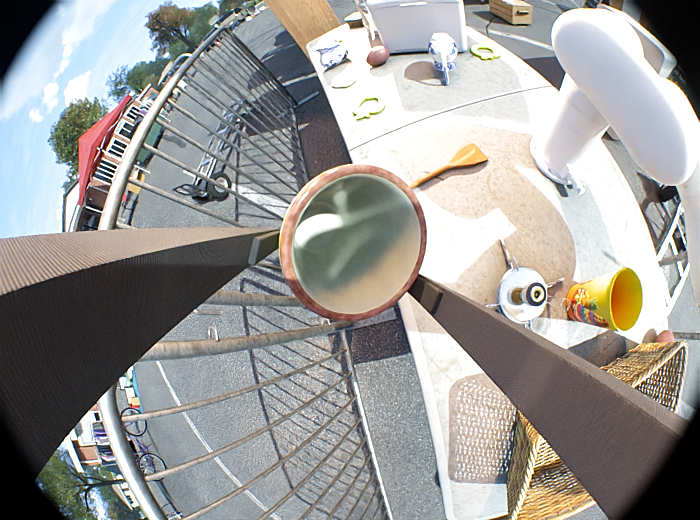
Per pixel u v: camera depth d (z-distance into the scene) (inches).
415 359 12.43
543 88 10.87
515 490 4.38
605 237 7.76
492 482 7.17
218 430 55.00
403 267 2.93
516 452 6.64
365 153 17.17
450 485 8.47
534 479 5.37
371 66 19.80
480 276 11.82
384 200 2.87
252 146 75.59
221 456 52.43
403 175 15.35
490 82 13.42
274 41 116.71
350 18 23.03
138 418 6.87
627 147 2.55
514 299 9.52
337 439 39.25
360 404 34.45
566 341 8.22
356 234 4.01
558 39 2.41
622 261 6.68
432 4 10.29
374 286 3.05
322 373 44.67
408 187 2.44
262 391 50.24
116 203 10.15
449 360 11.49
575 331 8.03
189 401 64.84
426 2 10.28
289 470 41.30
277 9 23.10
